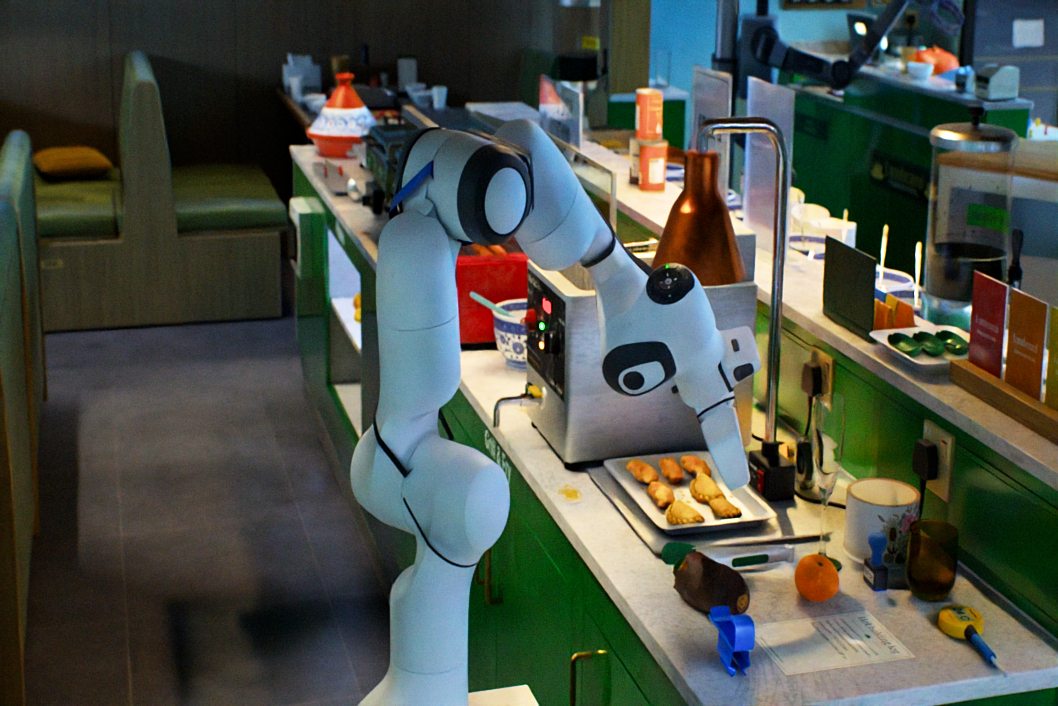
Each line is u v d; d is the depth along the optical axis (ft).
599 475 9.254
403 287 6.474
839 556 8.333
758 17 23.206
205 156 27.661
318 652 14.117
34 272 19.160
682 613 7.652
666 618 7.597
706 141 8.550
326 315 18.053
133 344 23.061
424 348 6.533
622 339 7.370
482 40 28.737
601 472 9.302
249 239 24.080
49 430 19.497
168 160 23.497
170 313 23.938
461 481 6.586
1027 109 20.393
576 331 9.246
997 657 7.283
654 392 9.473
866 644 7.372
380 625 14.645
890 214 22.802
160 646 14.166
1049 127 21.888
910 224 22.254
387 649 14.197
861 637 7.439
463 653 6.962
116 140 27.161
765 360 10.592
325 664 13.907
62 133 26.875
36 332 19.011
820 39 30.804
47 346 22.880
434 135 6.701
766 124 8.635
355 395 17.893
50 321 23.434
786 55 22.720
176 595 15.162
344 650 14.163
